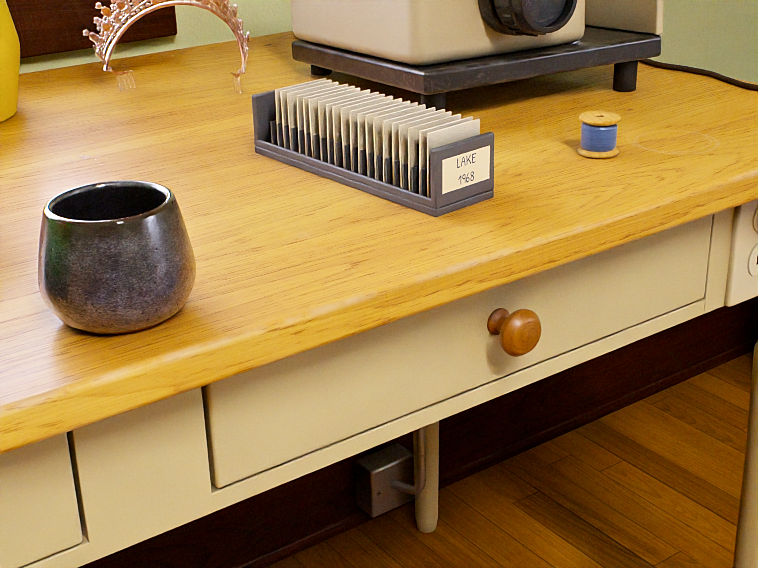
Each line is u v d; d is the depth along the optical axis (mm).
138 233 595
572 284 837
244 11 1348
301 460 738
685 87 1076
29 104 1073
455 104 1041
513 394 1831
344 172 837
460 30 958
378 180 813
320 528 1672
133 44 1280
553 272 820
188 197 825
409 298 685
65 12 1205
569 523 1701
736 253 940
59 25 1206
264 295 665
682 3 1793
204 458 691
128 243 593
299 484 1619
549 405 1893
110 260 592
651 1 1037
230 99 1075
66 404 571
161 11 1268
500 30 963
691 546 1645
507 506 1744
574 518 1712
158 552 1510
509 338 772
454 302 771
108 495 659
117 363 591
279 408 710
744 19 1895
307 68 1182
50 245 601
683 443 1896
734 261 943
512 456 1868
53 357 599
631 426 1948
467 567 1612
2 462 610
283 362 700
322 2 1075
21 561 636
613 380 1975
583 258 835
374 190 817
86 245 591
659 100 1036
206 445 689
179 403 667
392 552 1647
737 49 1910
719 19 1858
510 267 728
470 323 787
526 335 776
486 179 798
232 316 640
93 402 579
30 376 581
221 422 687
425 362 773
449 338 779
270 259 715
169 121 1010
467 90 1086
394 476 1661
